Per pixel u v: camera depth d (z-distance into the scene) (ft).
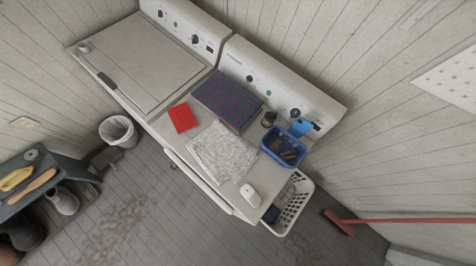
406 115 2.520
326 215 5.095
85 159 5.561
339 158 4.094
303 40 2.739
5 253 4.381
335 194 5.379
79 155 5.382
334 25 2.332
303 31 2.646
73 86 3.985
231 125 2.797
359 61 2.426
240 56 3.011
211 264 4.729
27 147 4.140
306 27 2.579
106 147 5.722
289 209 5.056
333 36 2.426
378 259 5.049
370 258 5.042
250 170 2.744
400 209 3.948
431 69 2.024
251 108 2.938
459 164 2.559
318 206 5.463
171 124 2.953
